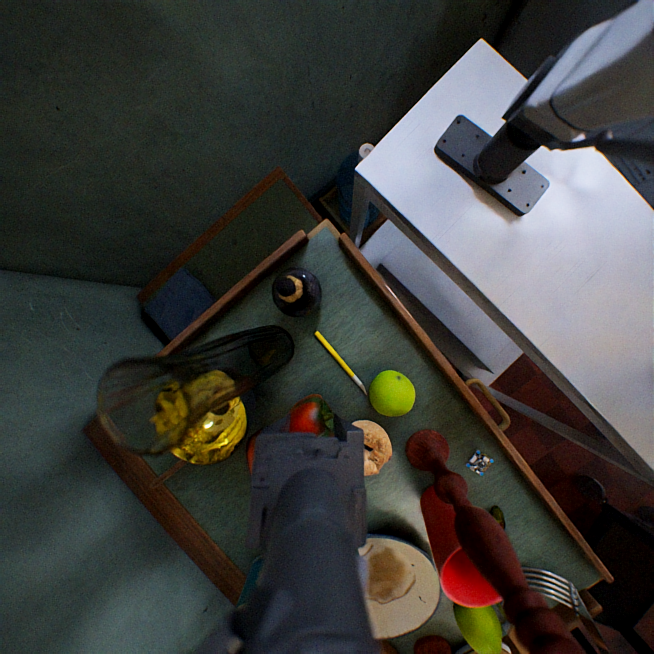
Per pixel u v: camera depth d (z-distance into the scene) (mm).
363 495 171
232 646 246
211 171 510
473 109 286
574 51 134
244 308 305
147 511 335
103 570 256
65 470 288
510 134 223
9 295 360
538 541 306
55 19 213
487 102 284
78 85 267
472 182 292
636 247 286
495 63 280
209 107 396
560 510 277
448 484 226
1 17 189
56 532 245
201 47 318
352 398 306
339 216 974
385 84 634
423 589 310
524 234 293
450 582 230
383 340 299
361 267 275
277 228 563
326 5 373
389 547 315
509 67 279
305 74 460
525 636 114
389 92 674
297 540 89
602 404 302
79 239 431
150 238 549
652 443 301
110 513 298
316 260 297
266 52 379
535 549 307
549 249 292
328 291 298
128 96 310
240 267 575
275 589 68
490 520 175
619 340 295
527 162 287
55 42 226
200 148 449
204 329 306
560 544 305
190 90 355
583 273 292
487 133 278
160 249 601
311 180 805
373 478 312
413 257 694
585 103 111
